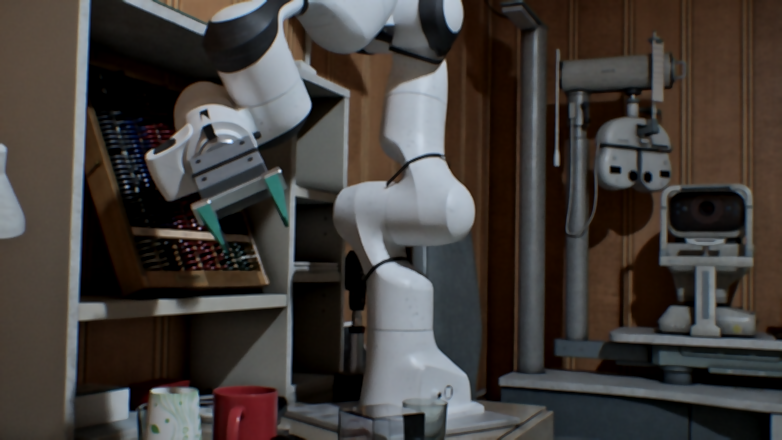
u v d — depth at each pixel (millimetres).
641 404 2630
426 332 1370
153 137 1403
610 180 2850
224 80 1062
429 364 1358
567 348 2952
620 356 2878
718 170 3119
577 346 2938
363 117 2368
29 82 1085
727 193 2704
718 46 3139
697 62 3167
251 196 938
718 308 2701
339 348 1727
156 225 1315
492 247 3454
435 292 2275
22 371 1065
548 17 3406
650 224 3208
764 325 3031
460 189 1344
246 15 1019
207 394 1595
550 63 3393
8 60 1102
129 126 1353
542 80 2988
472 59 3291
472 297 2548
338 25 1202
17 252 1079
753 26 3095
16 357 1071
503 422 1348
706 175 3135
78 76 1055
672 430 2589
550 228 3361
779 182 3034
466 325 2477
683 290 2791
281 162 1554
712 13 3153
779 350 2597
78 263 1055
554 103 3379
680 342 2668
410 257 2693
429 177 1350
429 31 1344
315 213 1765
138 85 1423
